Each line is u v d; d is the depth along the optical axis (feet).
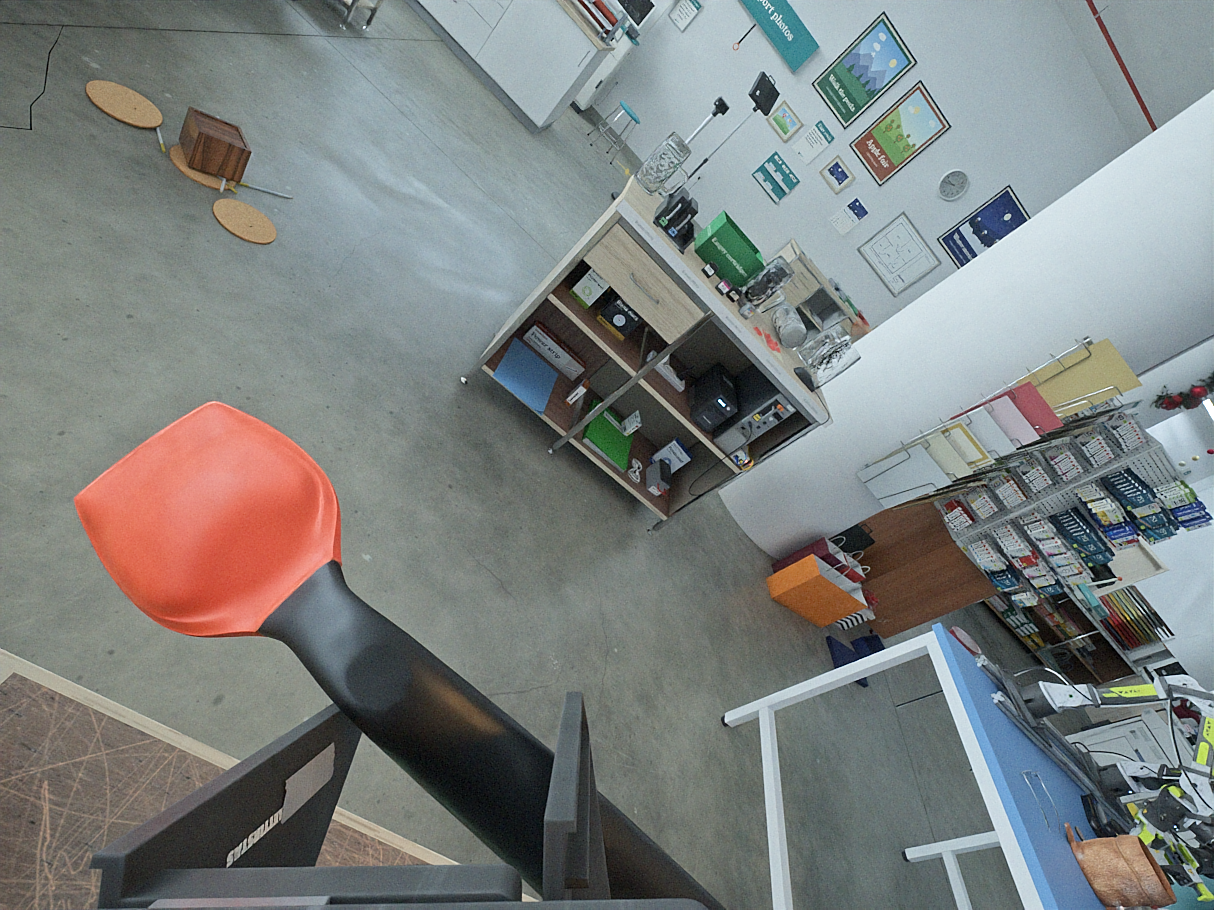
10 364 3.919
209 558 0.500
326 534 0.537
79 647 3.358
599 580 7.075
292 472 0.558
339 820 1.134
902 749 10.490
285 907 0.220
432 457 6.242
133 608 3.642
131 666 3.476
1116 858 4.519
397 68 11.718
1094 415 8.622
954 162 22.328
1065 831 4.906
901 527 11.840
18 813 0.849
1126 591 23.853
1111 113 20.814
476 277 9.162
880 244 24.379
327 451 5.332
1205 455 36.450
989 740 4.837
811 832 7.237
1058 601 24.946
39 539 3.506
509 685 5.300
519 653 5.586
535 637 5.842
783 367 6.677
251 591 0.505
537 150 15.400
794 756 7.916
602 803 0.475
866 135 22.163
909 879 8.222
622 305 6.917
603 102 22.696
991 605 23.278
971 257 24.209
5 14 5.537
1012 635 24.647
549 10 14.084
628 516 8.366
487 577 5.840
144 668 3.514
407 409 6.385
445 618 5.219
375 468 5.613
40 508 3.594
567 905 0.222
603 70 20.697
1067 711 23.776
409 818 4.084
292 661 4.121
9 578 3.312
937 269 24.692
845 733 9.310
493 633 5.502
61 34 5.895
